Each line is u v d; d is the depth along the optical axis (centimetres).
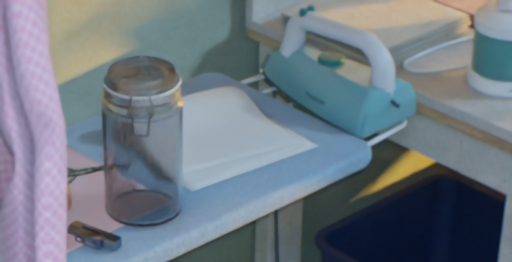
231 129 207.2
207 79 223.1
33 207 115.5
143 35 231.3
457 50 226.9
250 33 243.0
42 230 113.8
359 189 284.8
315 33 212.3
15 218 115.3
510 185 210.9
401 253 278.0
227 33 243.0
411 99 208.5
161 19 232.3
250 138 204.7
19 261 117.9
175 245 184.1
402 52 224.1
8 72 108.0
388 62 203.1
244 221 190.4
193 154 201.5
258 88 253.7
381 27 228.2
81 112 230.1
